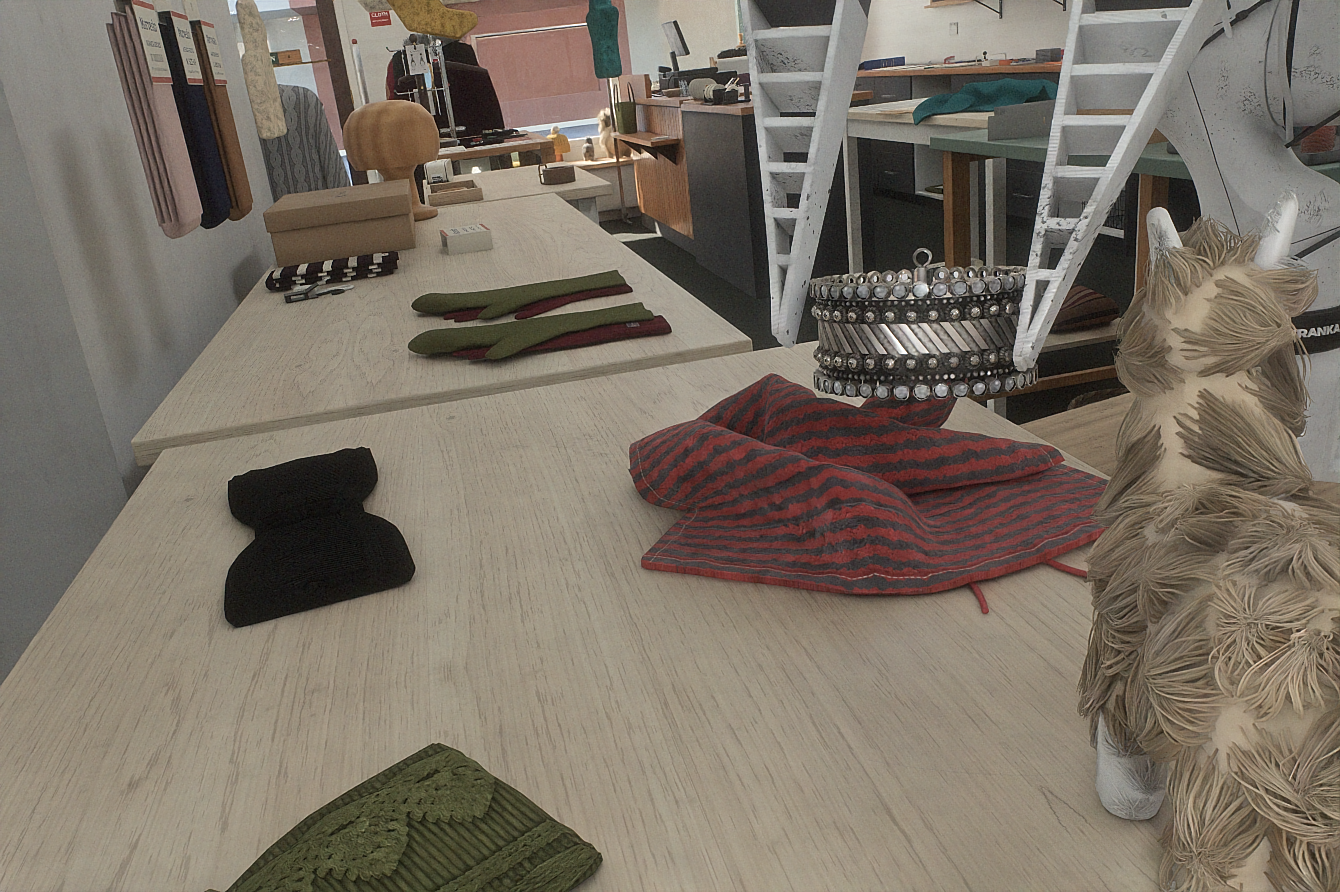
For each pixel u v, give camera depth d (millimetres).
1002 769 386
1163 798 353
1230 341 296
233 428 922
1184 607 276
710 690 454
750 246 5191
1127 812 351
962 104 3253
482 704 464
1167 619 283
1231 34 824
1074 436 1038
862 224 5252
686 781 399
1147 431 322
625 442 763
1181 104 866
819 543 544
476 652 507
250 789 425
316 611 566
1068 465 637
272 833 398
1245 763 243
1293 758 236
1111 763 348
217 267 1699
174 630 564
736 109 5020
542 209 2117
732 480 588
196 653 537
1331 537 276
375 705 473
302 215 1746
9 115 953
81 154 1127
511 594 559
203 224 1085
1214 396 306
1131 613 298
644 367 983
